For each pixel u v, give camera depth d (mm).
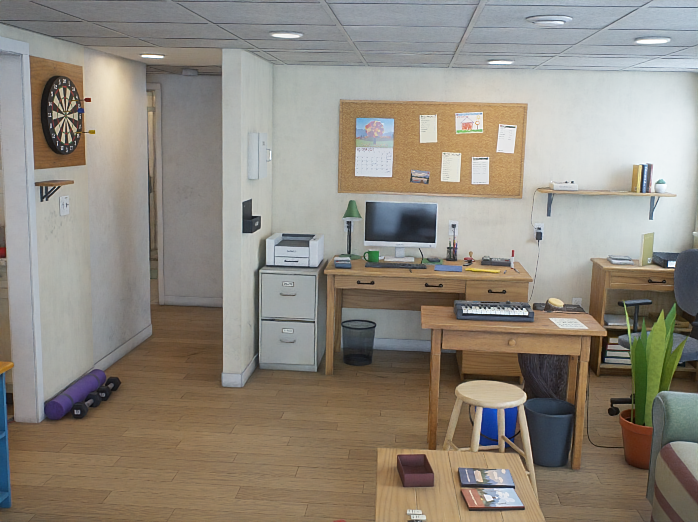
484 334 3813
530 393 4444
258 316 5527
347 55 4948
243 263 4967
